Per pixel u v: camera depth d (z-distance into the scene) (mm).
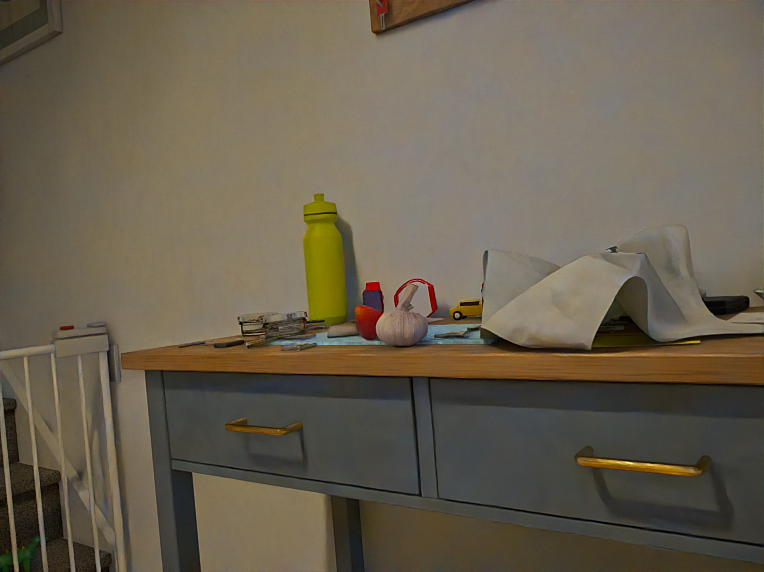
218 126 1483
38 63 1904
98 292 1800
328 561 1375
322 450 775
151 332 1674
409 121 1193
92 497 1693
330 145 1301
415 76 1179
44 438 1960
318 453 779
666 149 947
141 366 933
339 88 1279
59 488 1925
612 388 575
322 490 782
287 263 1388
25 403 2028
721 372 505
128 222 1700
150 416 962
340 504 1266
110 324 1777
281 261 1397
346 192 1286
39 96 1911
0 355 1526
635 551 1008
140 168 1657
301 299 1371
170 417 938
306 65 1323
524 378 599
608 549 1032
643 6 952
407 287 738
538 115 1053
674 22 930
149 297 1669
